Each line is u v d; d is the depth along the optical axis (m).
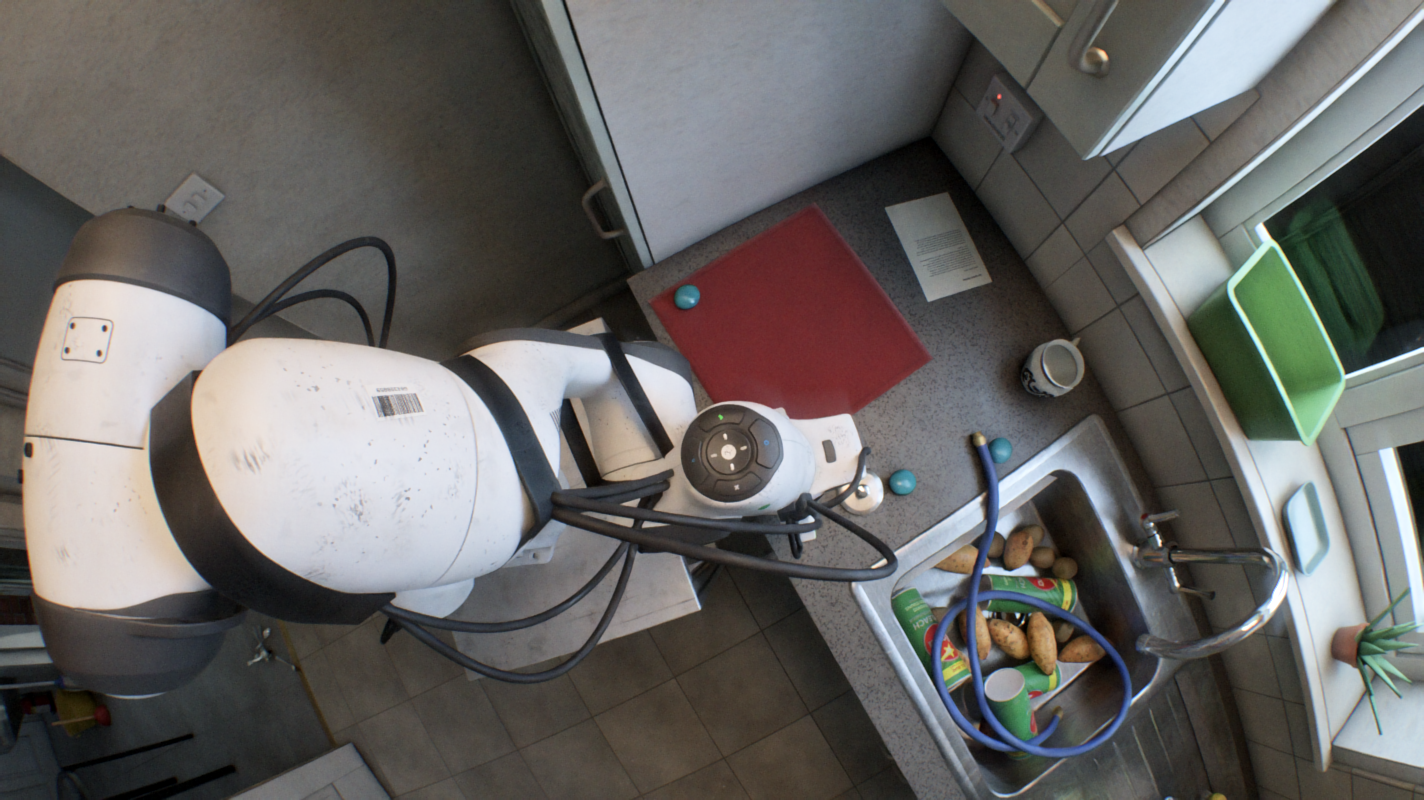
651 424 0.415
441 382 0.218
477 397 0.234
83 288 0.110
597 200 1.280
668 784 1.520
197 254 0.158
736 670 1.595
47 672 1.097
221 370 0.138
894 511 0.792
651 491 0.365
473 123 0.900
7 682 0.771
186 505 0.122
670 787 1.518
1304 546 0.533
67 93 0.267
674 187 0.706
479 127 0.918
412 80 0.732
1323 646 0.504
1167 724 0.716
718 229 0.875
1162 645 0.506
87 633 0.096
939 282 0.860
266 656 1.551
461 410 0.218
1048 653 0.821
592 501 0.261
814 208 0.884
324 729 1.513
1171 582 0.706
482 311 1.491
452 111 0.845
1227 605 0.688
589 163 0.927
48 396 0.096
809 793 1.513
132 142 0.425
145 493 0.127
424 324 1.373
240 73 0.498
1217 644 0.436
